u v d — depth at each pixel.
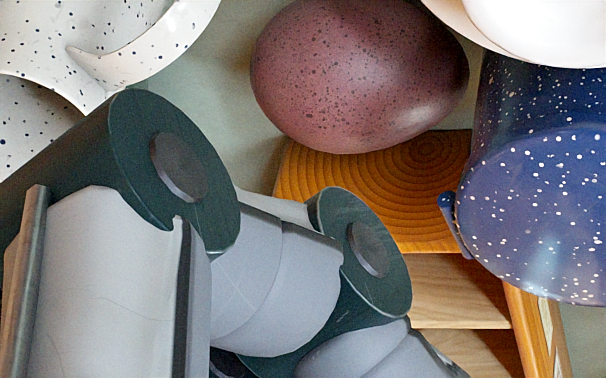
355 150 0.568
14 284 0.121
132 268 0.122
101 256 0.122
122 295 0.120
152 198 0.127
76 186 0.129
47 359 0.116
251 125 0.658
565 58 0.441
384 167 0.632
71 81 0.491
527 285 0.534
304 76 0.550
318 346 0.154
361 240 0.155
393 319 0.153
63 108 0.549
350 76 0.547
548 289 0.532
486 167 0.492
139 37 0.480
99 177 0.127
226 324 0.142
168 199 0.129
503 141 0.487
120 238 0.124
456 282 0.658
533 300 0.644
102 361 0.115
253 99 0.645
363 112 0.551
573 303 0.539
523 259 0.521
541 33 0.440
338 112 0.551
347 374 0.153
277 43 0.557
